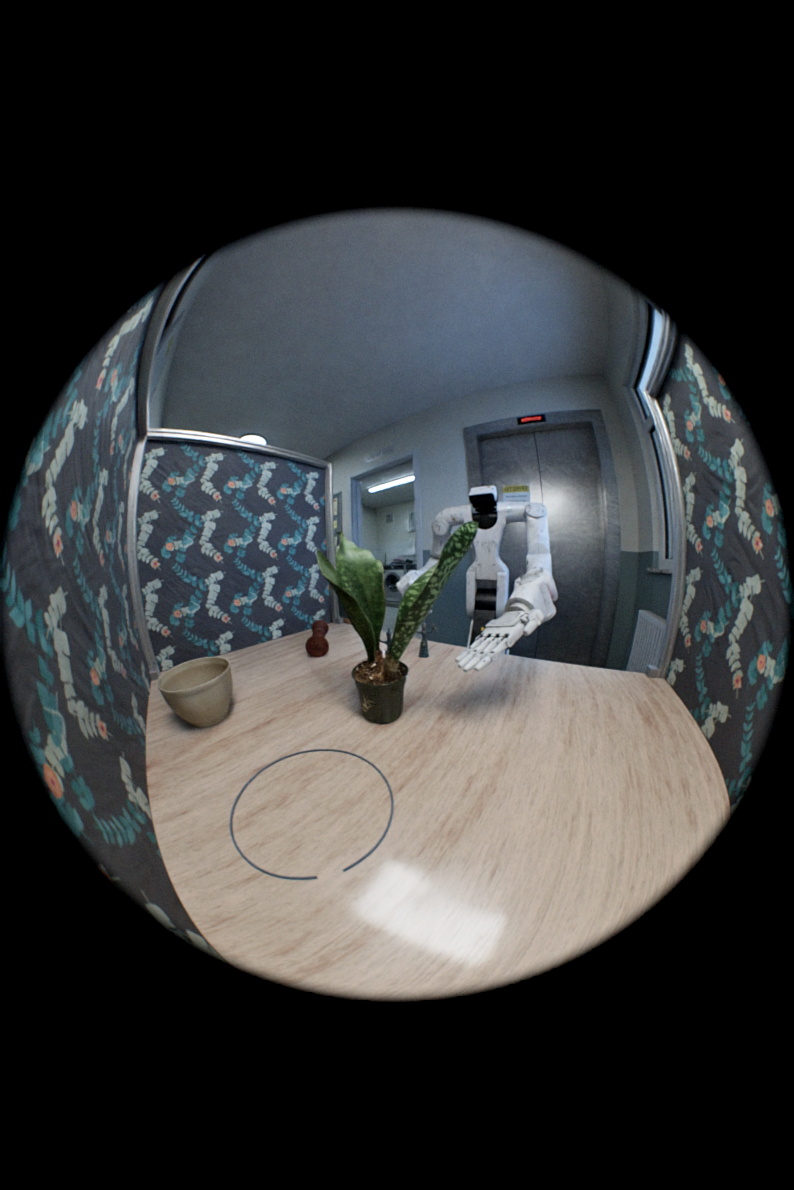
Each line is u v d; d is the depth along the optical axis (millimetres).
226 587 668
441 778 247
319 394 1304
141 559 414
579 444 1041
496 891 87
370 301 504
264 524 759
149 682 391
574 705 347
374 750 307
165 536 470
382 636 866
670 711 217
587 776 188
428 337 787
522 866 106
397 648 353
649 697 284
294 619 916
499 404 1237
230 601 684
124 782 88
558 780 201
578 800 160
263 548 770
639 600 913
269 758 270
